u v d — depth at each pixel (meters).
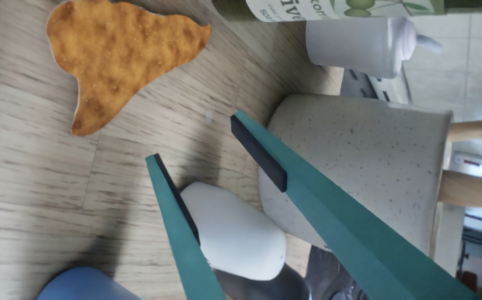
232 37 0.245
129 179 0.187
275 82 0.303
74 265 0.165
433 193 0.203
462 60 0.457
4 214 0.135
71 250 0.162
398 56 0.316
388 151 0.227
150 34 0.174
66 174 0.156
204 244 0.195
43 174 0.147
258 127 0.107
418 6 0.146
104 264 0.179
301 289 0.225
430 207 0.204
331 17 0.183
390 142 0.229
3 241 0.136
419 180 0.211
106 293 0.137
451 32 0.407
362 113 0.254
